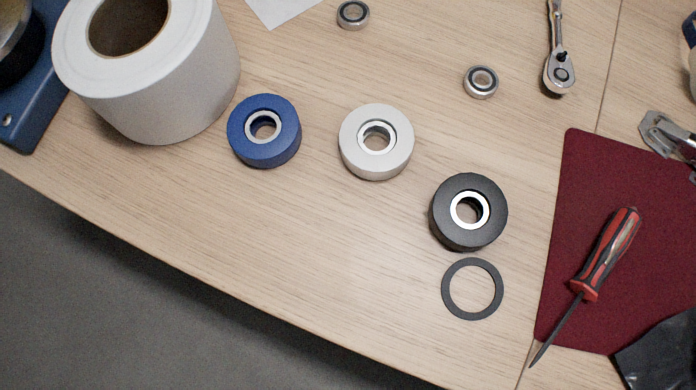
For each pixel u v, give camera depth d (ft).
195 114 1.322
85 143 1.415
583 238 1.317
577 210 1.342
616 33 1.546
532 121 1.435
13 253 4.243
